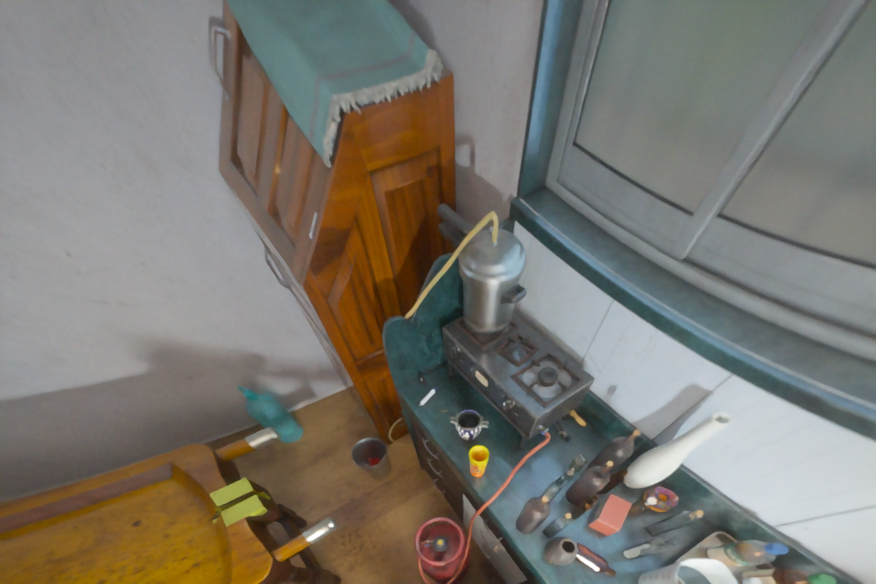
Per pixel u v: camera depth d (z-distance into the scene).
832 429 0.687
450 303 1.114
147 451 2.004
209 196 1.394
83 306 1.464
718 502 0.924
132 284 1.466
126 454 1.968
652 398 0.926
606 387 1.039
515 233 1.068
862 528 0.747
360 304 1.256
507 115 0.945
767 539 0.882
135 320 1.544
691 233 0.788
